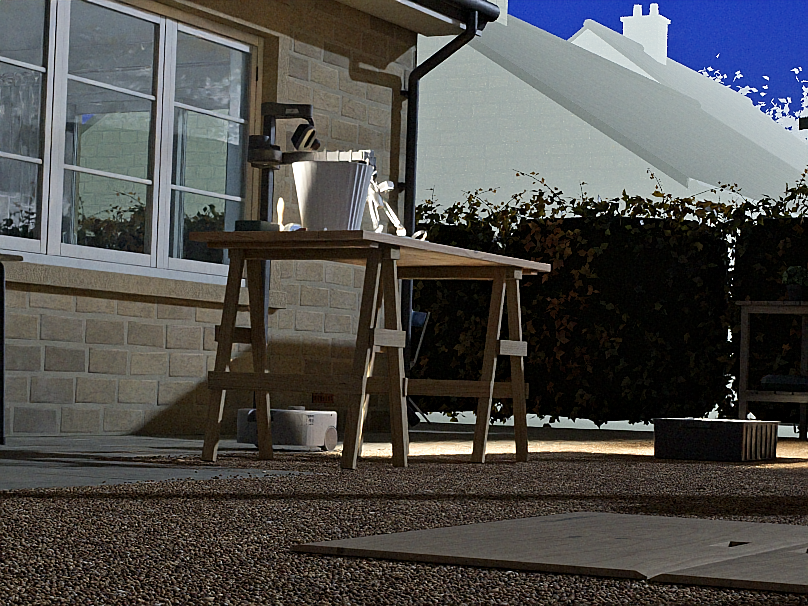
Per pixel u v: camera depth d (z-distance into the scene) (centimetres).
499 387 727.8
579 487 543.8
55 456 631.2
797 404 1437.9
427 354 1559.6
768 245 1455.2
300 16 1028.5
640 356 1495.6
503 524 364.2
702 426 806.4
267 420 658.5
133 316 895.4
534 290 1540.1
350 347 1081.0
